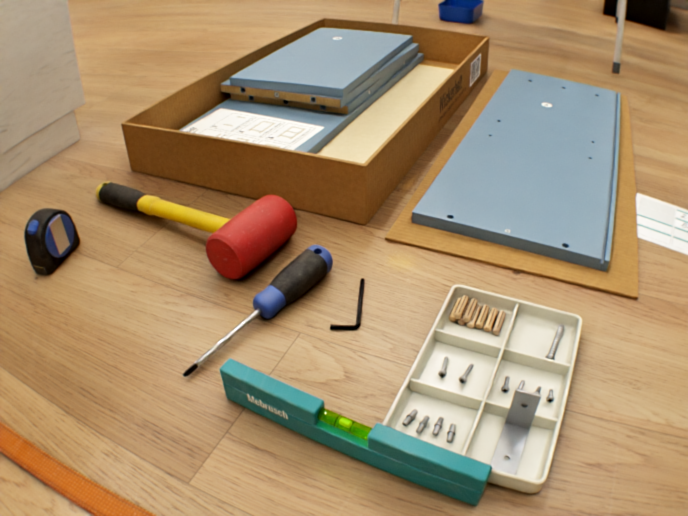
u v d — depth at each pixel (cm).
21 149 81.7
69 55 85.4
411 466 38.9
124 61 134.0
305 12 165.6
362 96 93.4
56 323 54.8
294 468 41.4
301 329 54.1
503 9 171.5
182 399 47.0
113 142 91.5
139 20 177.8
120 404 46.3
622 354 49.3
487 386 47.1
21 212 74.0
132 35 158.8
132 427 44.3
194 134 72.2
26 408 45.1
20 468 39.6
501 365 49.0
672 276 58.3
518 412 42.2
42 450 40.8
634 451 40.2
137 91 112.6
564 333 51.8
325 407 46.4
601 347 50.3
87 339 52.9
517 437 42.2
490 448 41.9
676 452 39.4
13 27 72.2
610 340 51.0
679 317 52.7
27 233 59.3
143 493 39.0
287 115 90.3
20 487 38.0
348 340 52.8
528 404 41.2
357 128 89.1
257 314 54.2
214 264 60.0
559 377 47.4
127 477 40.1
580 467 39.7
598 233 62.2
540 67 119.1
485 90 104.3
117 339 53.0
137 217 71.3
